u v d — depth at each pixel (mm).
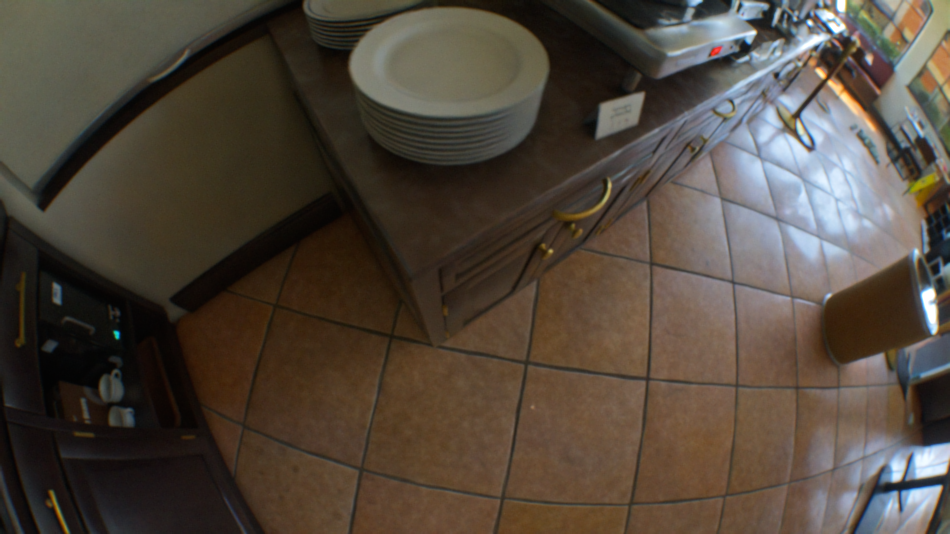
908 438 855
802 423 1004
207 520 552
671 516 885
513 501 915
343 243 1219
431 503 900
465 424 1007
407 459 952
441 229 367
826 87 2395
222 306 1088
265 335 1067
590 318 1165
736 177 1503
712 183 1463
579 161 416
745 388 1077
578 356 1111
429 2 465
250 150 786
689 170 1479
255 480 864
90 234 537
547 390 1062
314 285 1150
